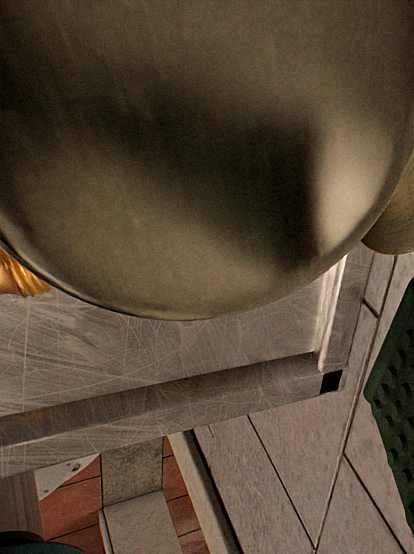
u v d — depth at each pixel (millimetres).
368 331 312
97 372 267
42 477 1302
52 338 247
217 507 612
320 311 311
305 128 82
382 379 89
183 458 687
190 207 81
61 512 1632
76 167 71
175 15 67
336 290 295
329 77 79
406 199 202
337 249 98
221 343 291
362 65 80
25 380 253
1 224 72
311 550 428
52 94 66
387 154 91
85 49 65
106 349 262
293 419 421
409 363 80
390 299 289
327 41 76
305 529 435
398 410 83
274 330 303
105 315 251
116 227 78
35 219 73
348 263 287
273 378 314
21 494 1128
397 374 84
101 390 274
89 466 1578
